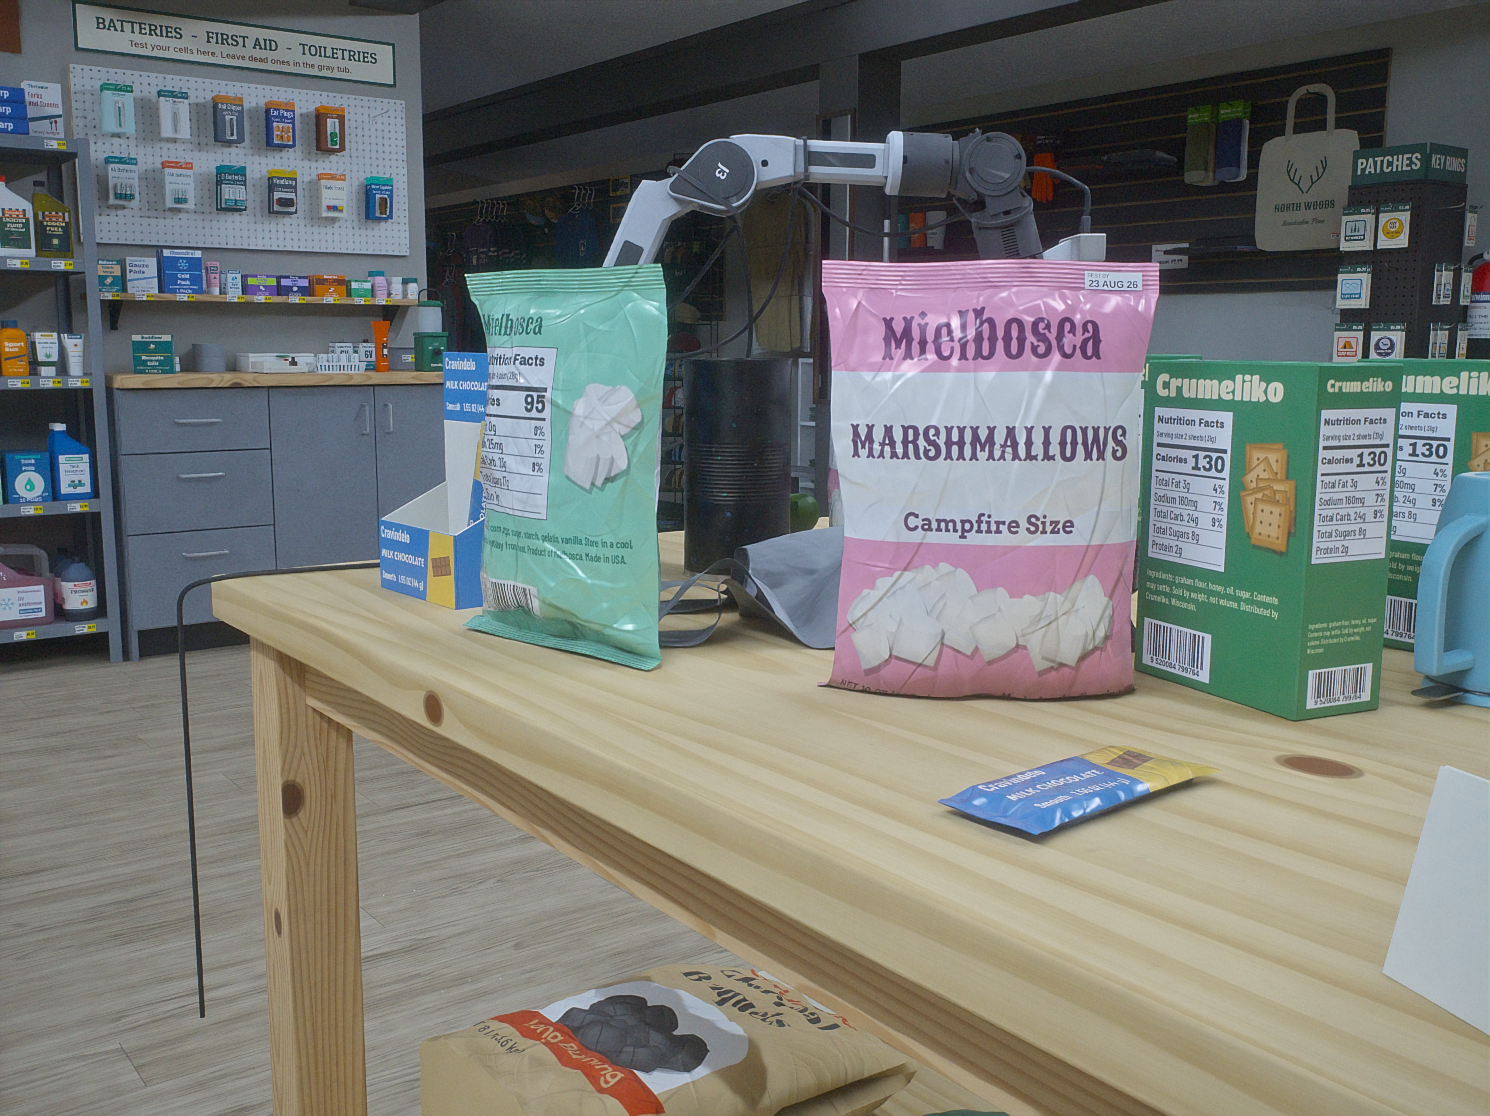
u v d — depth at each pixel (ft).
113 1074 6.397
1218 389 2.774
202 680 13.746
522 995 7.182
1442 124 14.444
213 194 15.753
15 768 10.922
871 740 2.516
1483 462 3.067
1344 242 13.681
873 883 1.891
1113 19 15.818
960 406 2.682
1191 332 17.053
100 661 14.534
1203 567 2.841
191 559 14.668
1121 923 1.730
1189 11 15.278
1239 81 16.177
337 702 3.935
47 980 7.328
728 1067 4.178
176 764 11.041
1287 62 15.750
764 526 4.133
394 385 15.782
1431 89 14.503
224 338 16.099
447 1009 7.029
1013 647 2.735
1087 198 4.304
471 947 7.745
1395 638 3.276
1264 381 2.663
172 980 7.334
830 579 3.493
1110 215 17.783
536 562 3.173
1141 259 17.466
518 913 8.206
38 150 14.219
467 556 3.710
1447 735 2.562
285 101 16.104
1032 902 1.793
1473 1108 1.315
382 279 16.692
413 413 15.955
